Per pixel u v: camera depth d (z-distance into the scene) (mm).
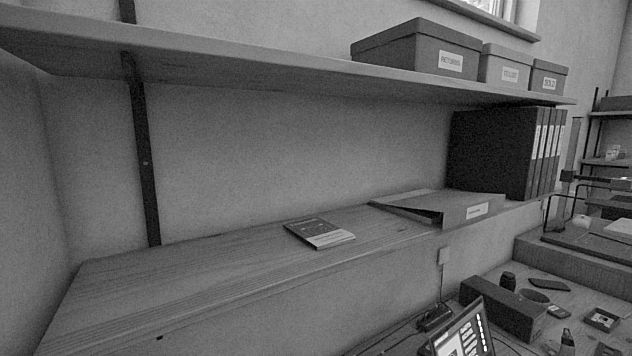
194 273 443
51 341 302
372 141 844
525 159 844
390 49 585
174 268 460
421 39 536
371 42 624
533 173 865
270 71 405
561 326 1049
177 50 298
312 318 827
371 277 945
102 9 458
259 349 740
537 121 816
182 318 347
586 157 2090
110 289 400
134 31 274
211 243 559
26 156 365
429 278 1150
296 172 714
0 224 291
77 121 464
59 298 422
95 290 398
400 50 564
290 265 468
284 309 764
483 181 957
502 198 762
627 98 1823
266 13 606
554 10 1383
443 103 945
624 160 1932
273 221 700
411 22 531
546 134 879
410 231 620
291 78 462
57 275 424
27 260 338
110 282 418
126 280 424
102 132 484
